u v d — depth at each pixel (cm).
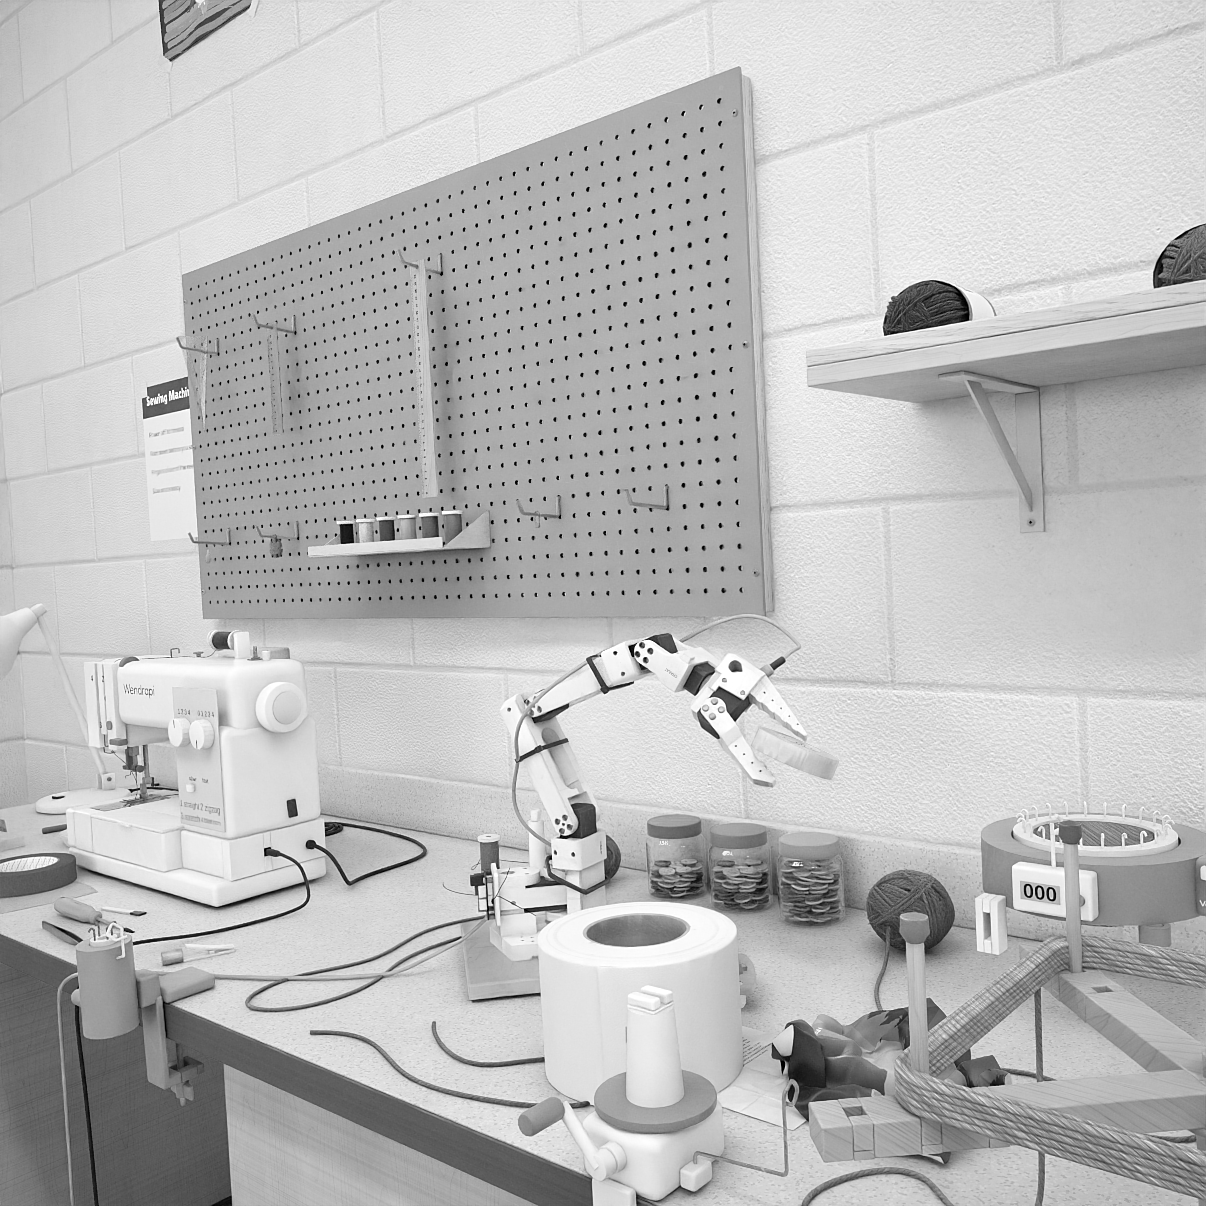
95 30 230.0
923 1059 50.8
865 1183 72.2
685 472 138.7
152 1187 184.2
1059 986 65.8
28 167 252.2
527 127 156.4
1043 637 115.4
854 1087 81.2
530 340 153.9
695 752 144.2
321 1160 98.1
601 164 144.6
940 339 97.3
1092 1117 50.6
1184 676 107.2
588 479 148.7
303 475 188.7
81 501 245.5
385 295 172.5
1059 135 111.5
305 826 146.9
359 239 175.7
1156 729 109.1
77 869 161.4
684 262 137.0
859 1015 98.1
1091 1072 85.6
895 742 126.5
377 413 175.3
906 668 125.2
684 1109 73.3
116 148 227.9
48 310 250.1
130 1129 181.6
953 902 119.2
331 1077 92.1
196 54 207.1
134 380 228.2
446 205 162.8
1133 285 108.1
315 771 148.2
